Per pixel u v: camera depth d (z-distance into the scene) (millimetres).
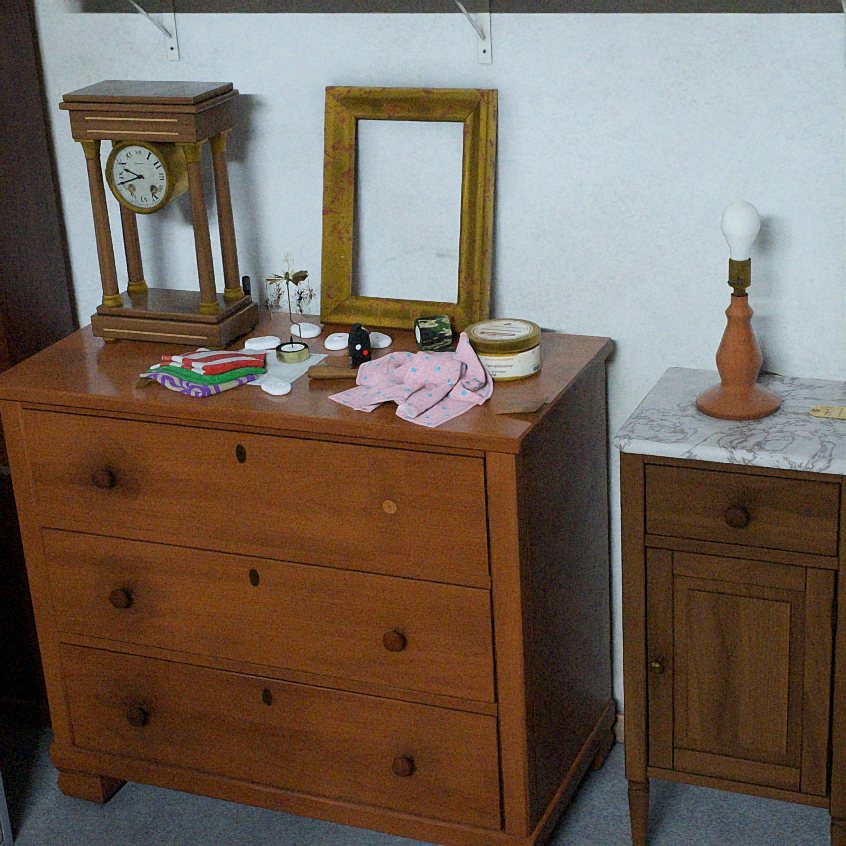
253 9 2820
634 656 2565
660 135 2625
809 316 2638
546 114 2685
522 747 2556
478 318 2738
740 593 2466
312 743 2718
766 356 2690
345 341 2750
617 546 2925
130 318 2799
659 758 2621
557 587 2625
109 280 2806
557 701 2683
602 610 2876
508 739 2560
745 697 2522
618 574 2945
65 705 2907
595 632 2849
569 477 2629
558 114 2678
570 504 2648
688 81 2576
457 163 2777
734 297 2451
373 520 2510
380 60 2763
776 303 2651
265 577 2630
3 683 3245
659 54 2578
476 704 2562
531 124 2702
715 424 2459
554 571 2603
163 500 2654
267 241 2976
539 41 2646
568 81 2651
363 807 2719
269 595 2641
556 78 2657
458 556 2474
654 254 2701
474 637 2516
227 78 2887
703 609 2495
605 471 2813
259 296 3025
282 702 2711
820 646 2440
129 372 2704
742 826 2808
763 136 2562
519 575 2450
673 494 2441
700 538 2450
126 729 2871
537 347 2572
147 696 2823
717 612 2488
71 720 2921
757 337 2684
